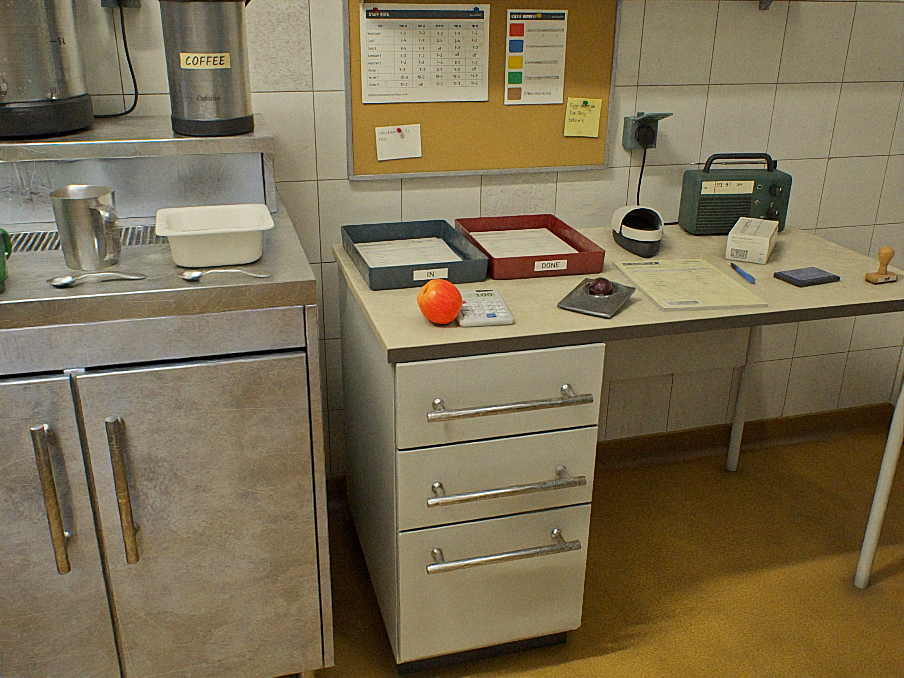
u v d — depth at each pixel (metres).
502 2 1.930
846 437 2.714
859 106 2.307
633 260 1.905
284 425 1.337
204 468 1.327
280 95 1.889
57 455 1.254
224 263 1.329
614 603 1.965
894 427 1.872
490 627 1.703
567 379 1.535
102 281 1.259
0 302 1.173
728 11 2.104
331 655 1.556
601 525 2.251
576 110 2.072
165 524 1.344
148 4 1.753
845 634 1.881
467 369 1.470
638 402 2.471
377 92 1.925
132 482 1.303
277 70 1.868
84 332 1.219
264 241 1.467
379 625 1.887
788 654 1.821
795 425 2.665
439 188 2.069
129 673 1.428
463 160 2.042
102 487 1.292
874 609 1.958
